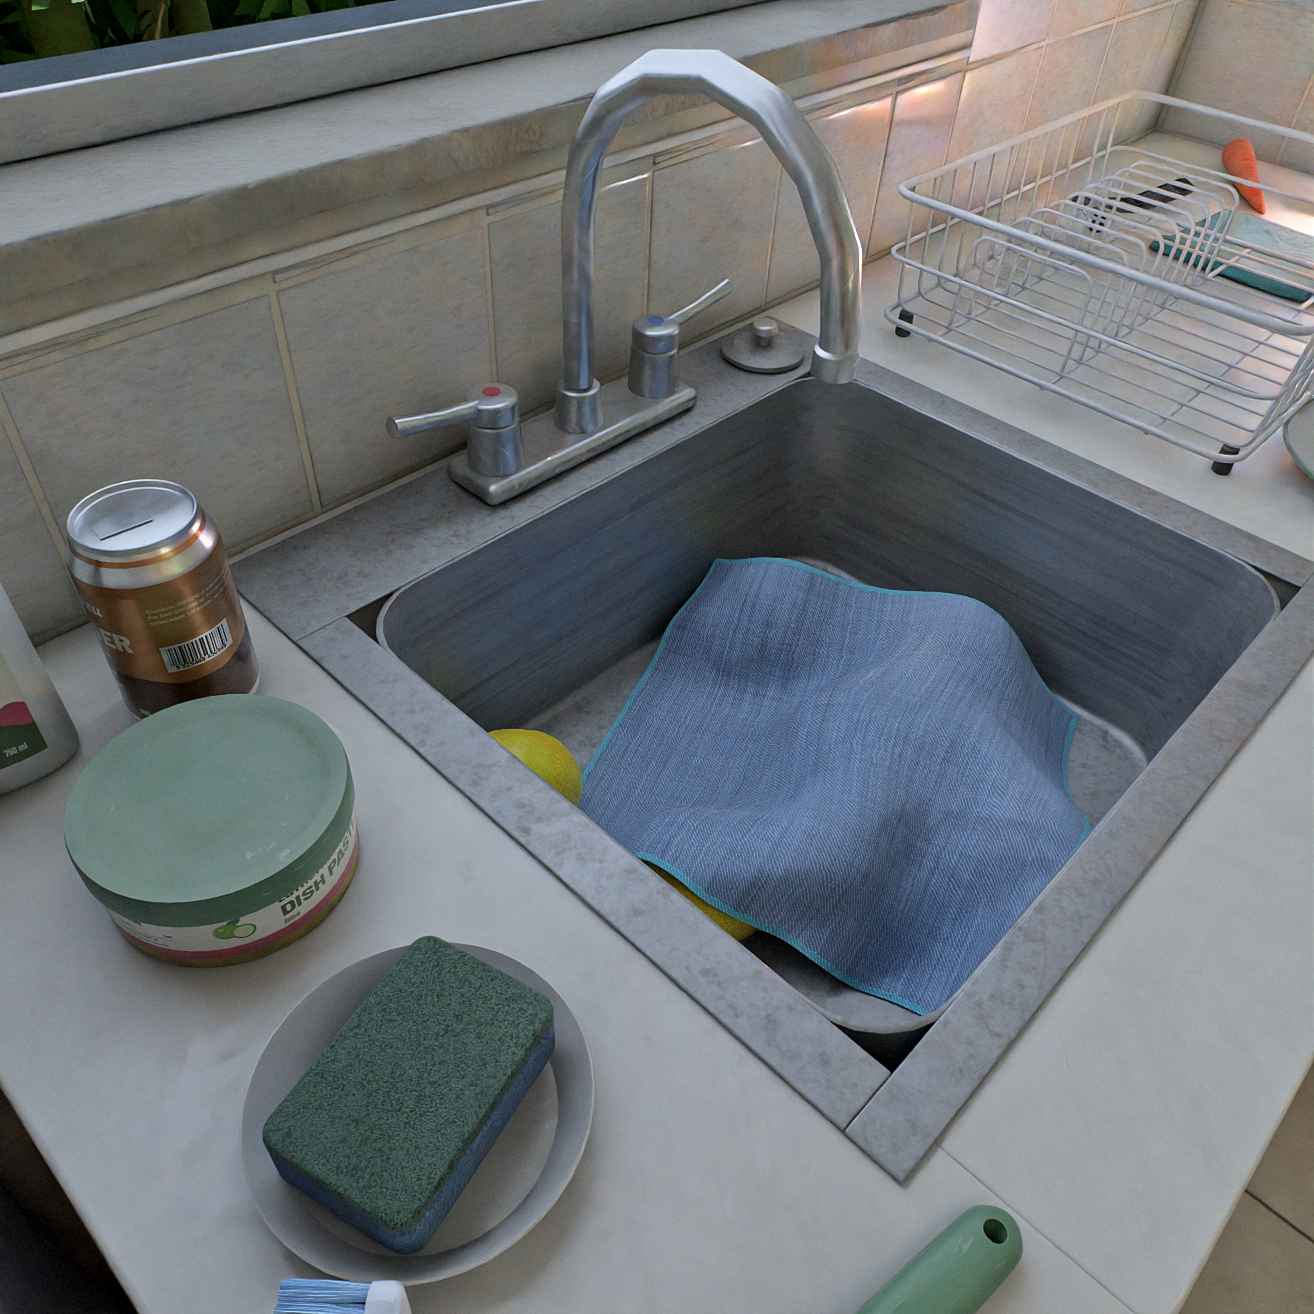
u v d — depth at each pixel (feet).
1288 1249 4.108
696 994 1.484
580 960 1.526
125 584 1.538
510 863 1.641
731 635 2.671
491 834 1.679
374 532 2.207
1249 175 3.883
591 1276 1.232
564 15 2.351
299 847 1.429
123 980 1.471
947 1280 1.196
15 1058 1.385
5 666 1.561
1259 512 2.431
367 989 1.441
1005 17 3.200
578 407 2.375
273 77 1.965
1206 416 2.736
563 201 2.097
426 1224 1.177
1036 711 2.584
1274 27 4.000
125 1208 1.261
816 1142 1.355
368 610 2.095
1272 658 2.053
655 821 2.159
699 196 2.621
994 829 2.137
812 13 2.720
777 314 3.042
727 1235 1.271
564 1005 1.403
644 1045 1.438
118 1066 1.384
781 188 2.841
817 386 2.787
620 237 2.497
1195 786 1.806
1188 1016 1.507
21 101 1.699
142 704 1.713
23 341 1.657
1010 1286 1.245
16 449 1.744
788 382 2.746
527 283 2.360
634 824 2.365
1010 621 2.756
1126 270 2.371
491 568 2.245
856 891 2.070
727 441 2.658
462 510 2.276
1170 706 2.517
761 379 2.746
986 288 3.060
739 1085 1.404
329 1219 1.254
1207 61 4.201
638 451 2.474
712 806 2.372
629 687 2.708
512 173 2.183
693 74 1.736
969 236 3.523
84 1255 3.023
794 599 2.627
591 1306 1.210
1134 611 2.503
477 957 1.460
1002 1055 1.444
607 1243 1.258
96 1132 1.322
